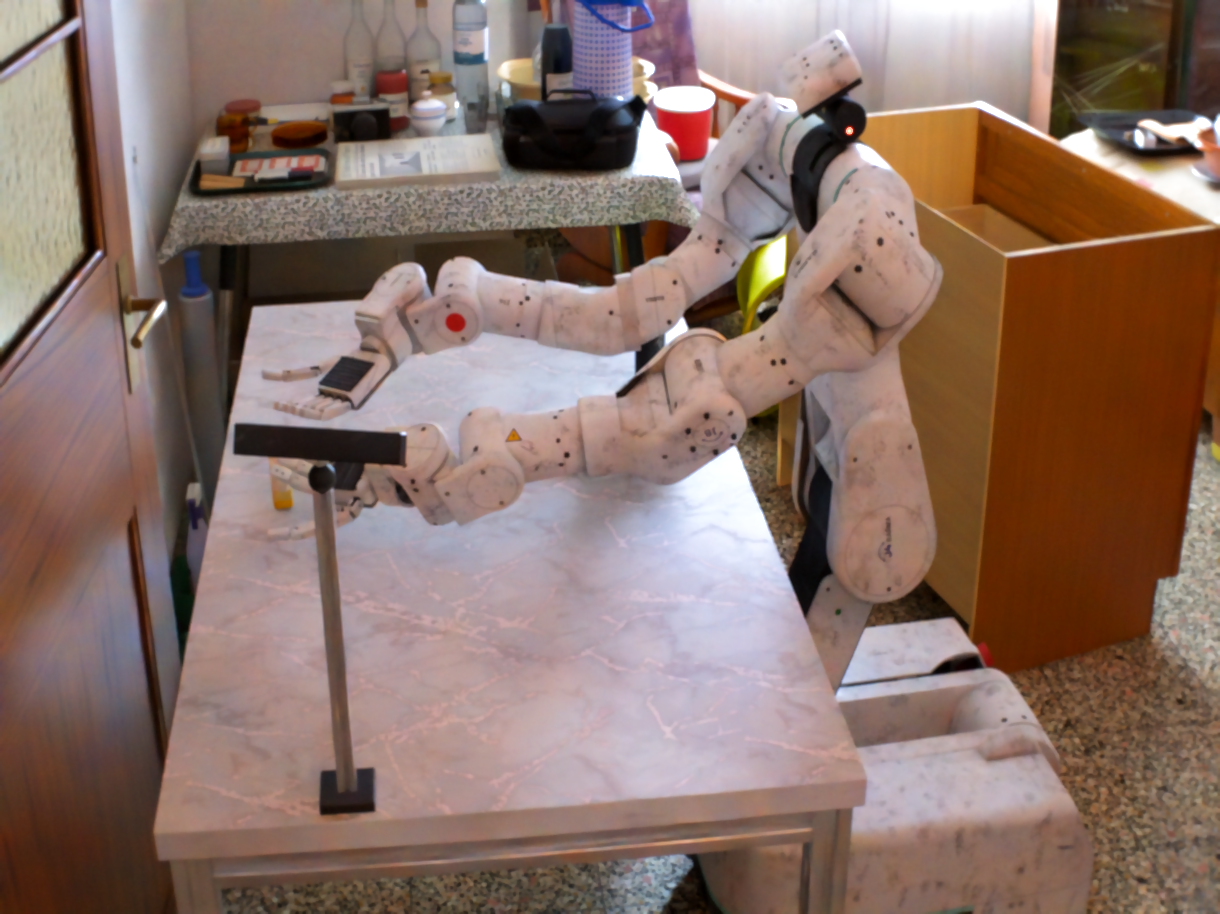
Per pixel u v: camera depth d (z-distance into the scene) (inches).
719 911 93.58
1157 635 135.15
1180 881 108.17
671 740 71.04
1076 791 117.25
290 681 74.98
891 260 75.65
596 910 107.31
